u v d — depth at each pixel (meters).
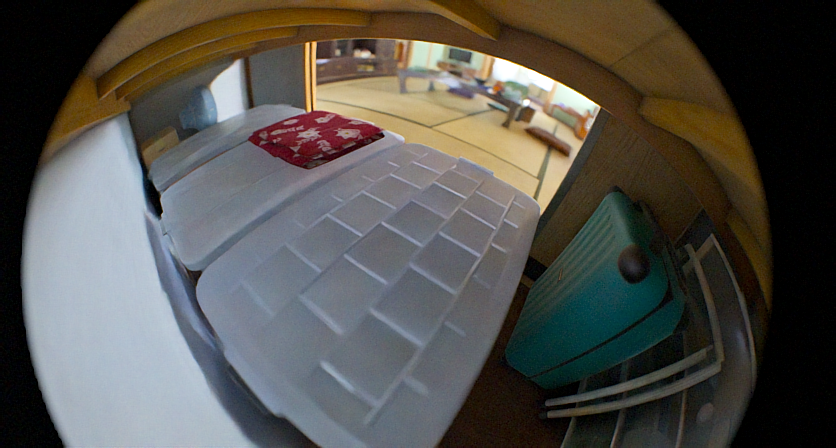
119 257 0.146
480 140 1.593
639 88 0.153
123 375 0.068
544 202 1.161
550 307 0.409
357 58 2.615
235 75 0.855
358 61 2.694
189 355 0.220
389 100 2.066
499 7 0.163
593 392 0.350
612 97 0.233
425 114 1.837
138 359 0.101
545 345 0.400
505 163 1.389
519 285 0.763
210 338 0.378
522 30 0.245
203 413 0.147
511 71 6.296
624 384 0.276
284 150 0.480
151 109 0.522
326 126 0.568
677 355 0.185
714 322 0.108
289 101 0.945
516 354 0.490
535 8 0.115
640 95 0.176
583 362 0.349
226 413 0.193
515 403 0.521
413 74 2.100
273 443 0.229
